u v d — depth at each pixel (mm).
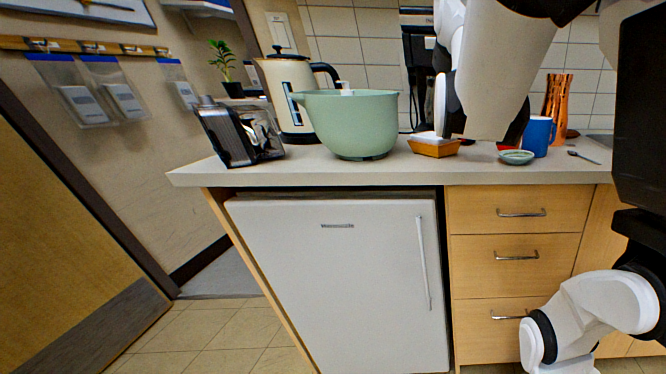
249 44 945
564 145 920
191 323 1489
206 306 1595
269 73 774
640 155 287
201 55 1926
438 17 450
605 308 404
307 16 916
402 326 1026
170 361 1296
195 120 1867
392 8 919
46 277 1089
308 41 953
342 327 1006
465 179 676
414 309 977
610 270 400
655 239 333
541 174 682
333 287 892
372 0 904
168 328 1458
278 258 813
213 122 592
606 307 401
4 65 1082
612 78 1082
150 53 1589
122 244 1399
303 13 911
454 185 708
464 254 839
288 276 854
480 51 263
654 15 228
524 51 254
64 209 1159
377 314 979
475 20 246
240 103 1946
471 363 1181
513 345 1126
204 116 580
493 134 360
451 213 754
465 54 281
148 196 1569
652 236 336
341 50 974
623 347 1188
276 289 881
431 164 710
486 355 1154
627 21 251
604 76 1076
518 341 1113
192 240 1819
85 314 1198
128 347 1356
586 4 186
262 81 1008
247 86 2344
